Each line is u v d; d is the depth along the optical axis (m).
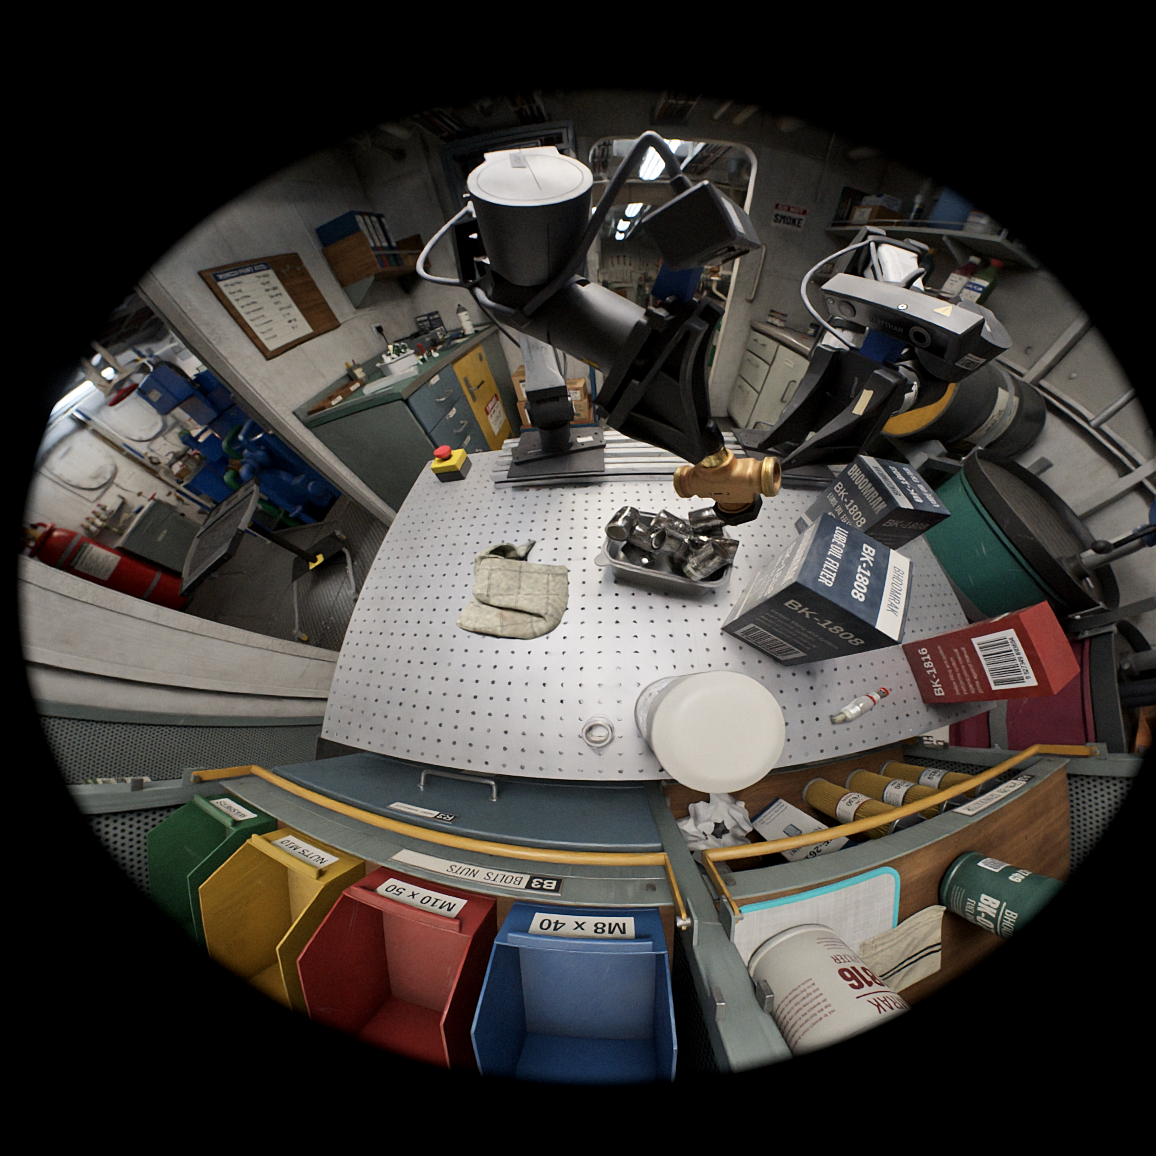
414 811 0.281
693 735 0.164
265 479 1.448
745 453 0.501
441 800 0.335
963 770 0.300
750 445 0.492
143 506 1.052
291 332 0.527
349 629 0.401
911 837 0.156
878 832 0.248
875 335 0.112
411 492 0.566
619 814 0.334
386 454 0.965
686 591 0.388
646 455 0.524
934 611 0.347
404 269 0.724
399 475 1.095
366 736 0.314
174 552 1.321
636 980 0.110
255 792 0.211
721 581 0.333
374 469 1.038
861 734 0.276
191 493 1.019
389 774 0.400
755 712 0.167
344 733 0.315
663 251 0.059
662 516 0.356
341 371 0.826
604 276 4.774
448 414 1.009
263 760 0.537
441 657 0.372
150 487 1.108
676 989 0.118
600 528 0.469
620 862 0.210
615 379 0.148
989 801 0.145
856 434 0.176
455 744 0.314
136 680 0.258
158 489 1.190
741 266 0.909
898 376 0.113
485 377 1.312
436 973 0.106
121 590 0.867
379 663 0.370
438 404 0.929
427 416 0.876
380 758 0.485
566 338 0.135
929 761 0.387
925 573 0.385
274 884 0.125
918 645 0.296
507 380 1.653
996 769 0.180
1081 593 0.189
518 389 1.524
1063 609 0.240
